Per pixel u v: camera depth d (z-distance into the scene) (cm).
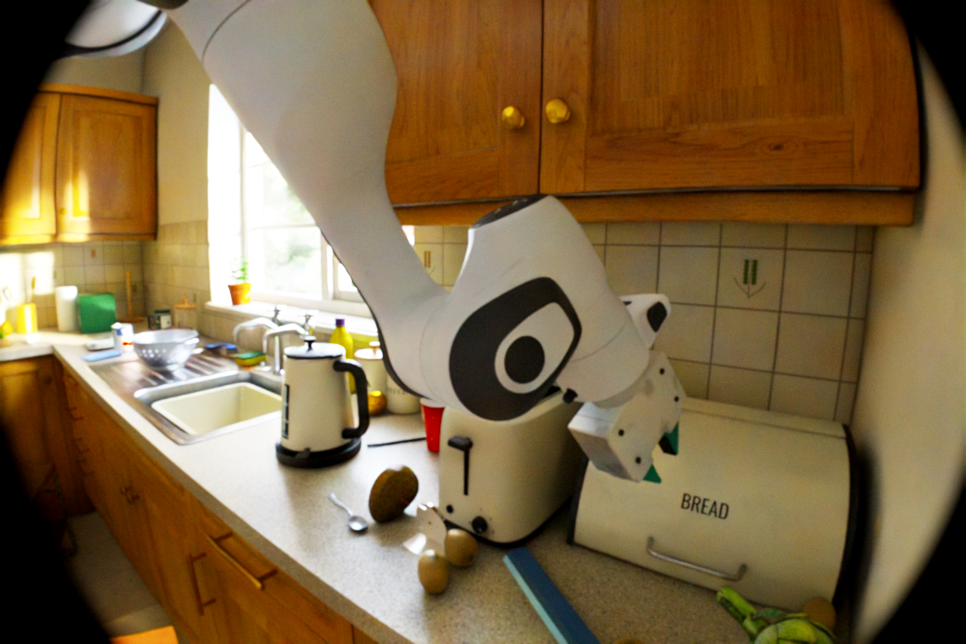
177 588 109.2
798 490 51.2
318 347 89.3
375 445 94.5
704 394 83.3
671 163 53.8
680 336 84.8
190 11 21.4
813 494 50.1
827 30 42.7
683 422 65.4
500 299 29.8
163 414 113.4
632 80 55.4
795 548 47.9
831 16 42.3
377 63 25.1
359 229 35.0
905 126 39.4
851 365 68.9
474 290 30.6
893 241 53.9
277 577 71.4
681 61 51.7
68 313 202.2
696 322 82.9
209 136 187.6
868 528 48.2
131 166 216.5
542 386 29.9
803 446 56.1
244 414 142.5
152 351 138.2
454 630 47.2
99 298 200.5
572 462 72.8
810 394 72.9
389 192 81.5
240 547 78.4
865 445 57.9
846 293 68.5
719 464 57.4
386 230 36.4
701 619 48.0
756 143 48.2
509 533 61.2
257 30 21.2
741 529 51.7
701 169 51.9
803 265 71.8
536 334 29.6
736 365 79.6
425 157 76.5
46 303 208.4
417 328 34.0
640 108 55.5
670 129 53.5
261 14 21.0
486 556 60.5
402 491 67.6
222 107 190.3
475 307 29.7
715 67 49.7
